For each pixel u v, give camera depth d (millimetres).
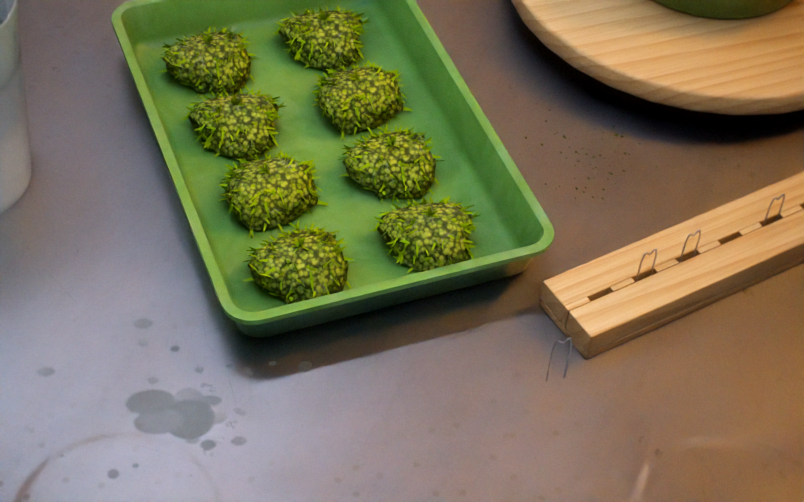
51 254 937
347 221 959
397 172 967
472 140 990
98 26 1092
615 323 880
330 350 889
